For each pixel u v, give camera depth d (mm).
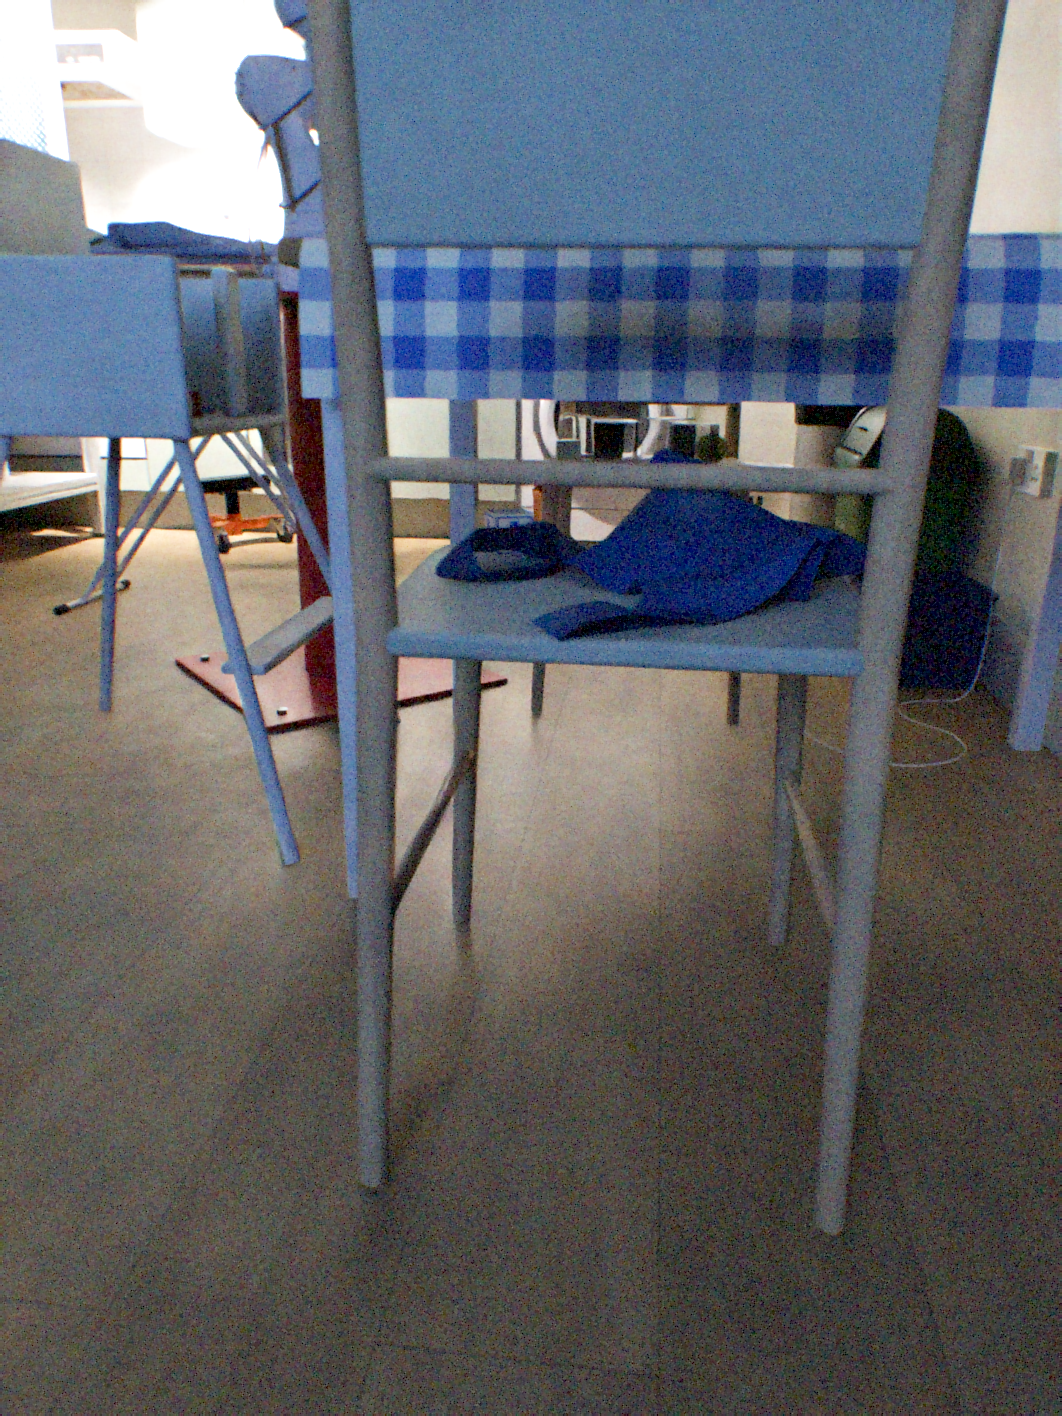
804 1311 691
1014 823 1447
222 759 1634
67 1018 986
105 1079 903
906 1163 822
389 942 741
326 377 957
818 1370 650
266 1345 661
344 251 577
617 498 3573
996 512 2119
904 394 581
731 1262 728
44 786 1519
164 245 2212
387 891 727
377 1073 761
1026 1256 737
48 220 1389
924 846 1373
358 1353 657
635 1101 887
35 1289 698
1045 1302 700
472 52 534
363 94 548
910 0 503
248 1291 699
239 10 3420
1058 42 1900
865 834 672
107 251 2217
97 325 1194
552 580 839
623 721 1838
